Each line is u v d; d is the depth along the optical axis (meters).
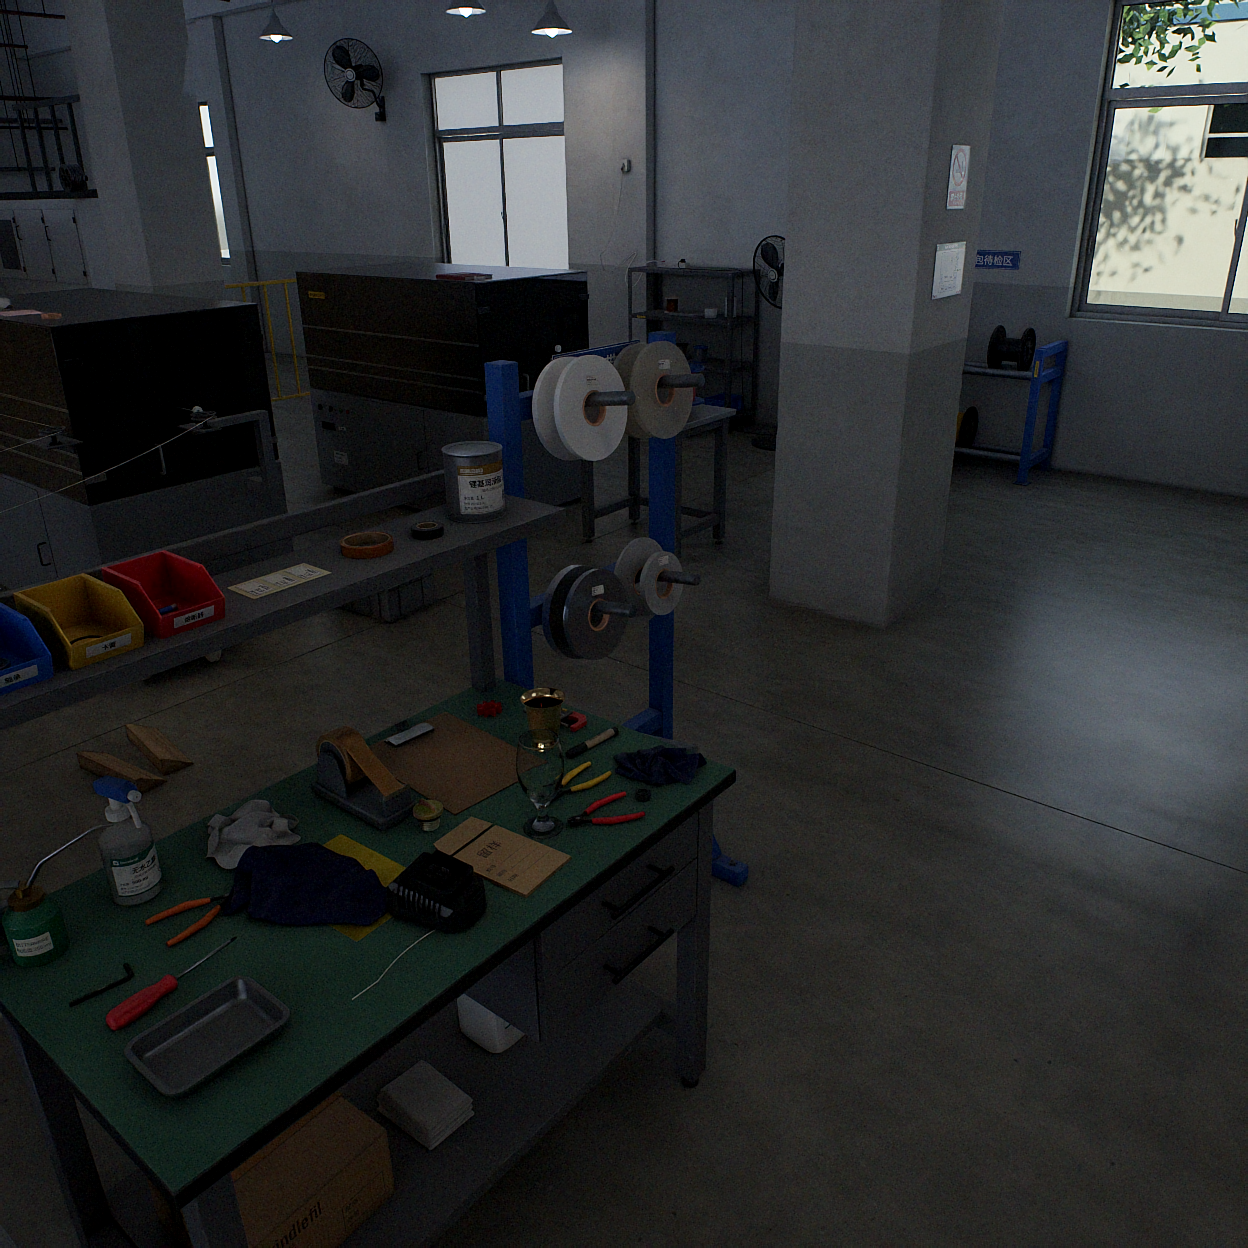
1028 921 2.717
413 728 2.084
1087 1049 2.310
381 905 1.583
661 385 2.321
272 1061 1.301
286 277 11.790
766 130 7.522
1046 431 6.858
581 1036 2.126
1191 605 4.716
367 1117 1.756
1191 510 6.072
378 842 1.739
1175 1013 2.405
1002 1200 1.967
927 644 4.358
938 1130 2.119
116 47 6.963
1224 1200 1.955
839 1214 1.948
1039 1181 2.004
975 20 3.802
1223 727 3.662
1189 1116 2.136
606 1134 2.123
